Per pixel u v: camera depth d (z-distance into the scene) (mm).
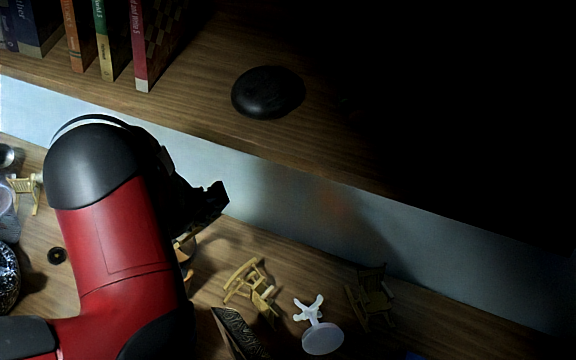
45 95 1319
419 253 1040
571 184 599
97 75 898
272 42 906
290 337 1023
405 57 841
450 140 736
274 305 1067
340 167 725
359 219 1065
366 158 731
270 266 1122
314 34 892
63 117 1331
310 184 1076
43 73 916
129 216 518
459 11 770
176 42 907
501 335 986
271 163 1095
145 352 466
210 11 963
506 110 760
